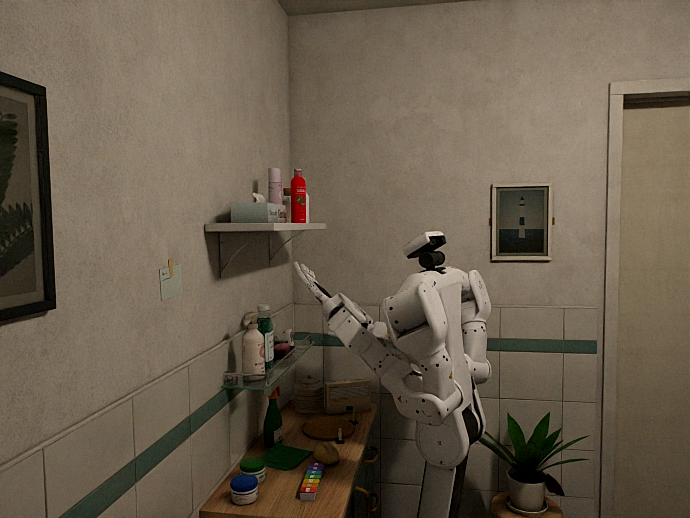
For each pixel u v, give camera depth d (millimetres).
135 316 1116
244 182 1759
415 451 2300
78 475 922
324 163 2295
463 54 2164
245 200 1768
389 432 2314
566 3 2083
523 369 2197
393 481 2326
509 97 2144
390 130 2236
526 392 2201
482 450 2249
